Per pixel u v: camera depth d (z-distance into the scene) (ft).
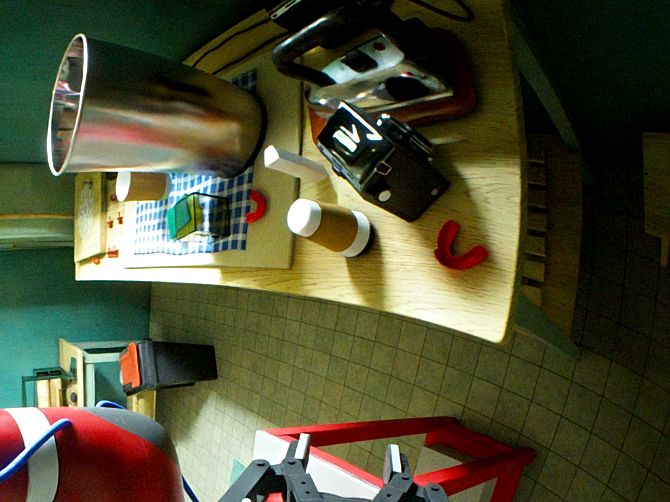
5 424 1.094
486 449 2.622
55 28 1.360
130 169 1.662
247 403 6.552
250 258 1.969
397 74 0.633
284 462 0.771
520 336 2.369
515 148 0.556
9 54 1.629
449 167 0.829
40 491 1.168
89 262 4.845
